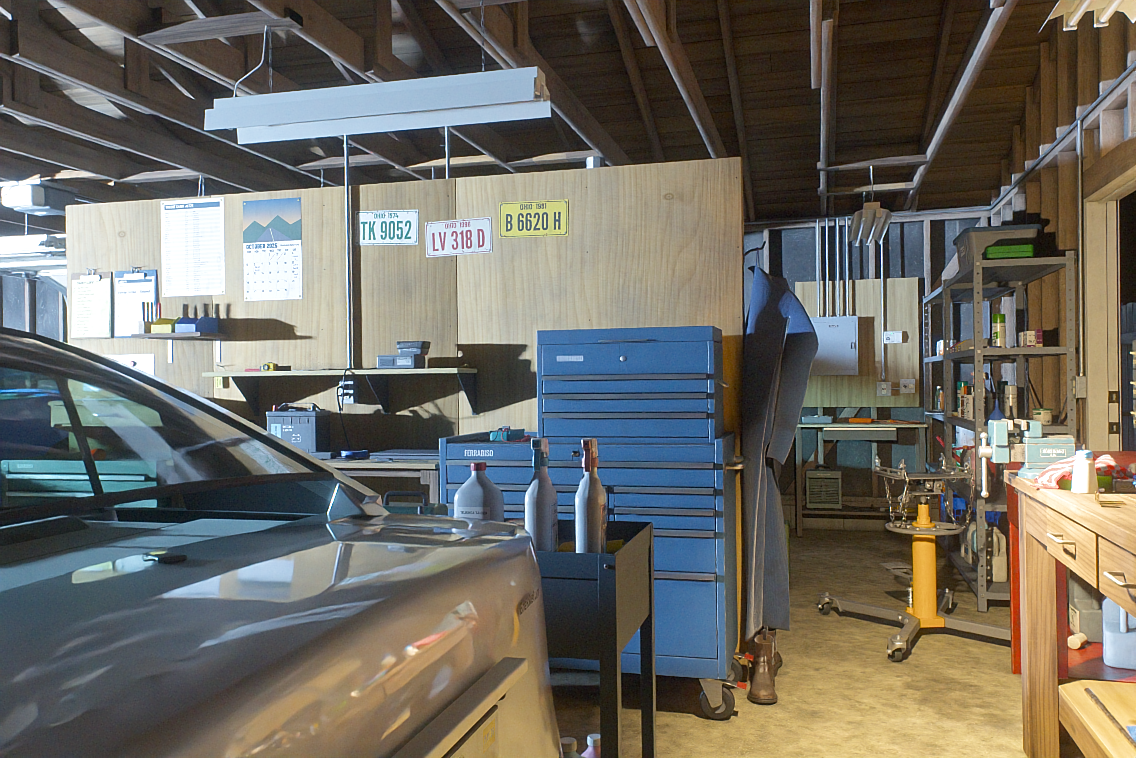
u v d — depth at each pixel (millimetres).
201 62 3770
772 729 3241
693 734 3203
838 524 7441
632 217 3853
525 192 3973
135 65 4253
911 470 7382
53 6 5891
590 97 6374
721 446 3276
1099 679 3097
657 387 3380
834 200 7452
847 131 6548
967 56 4100
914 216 7283
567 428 3468
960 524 5800
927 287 7263
